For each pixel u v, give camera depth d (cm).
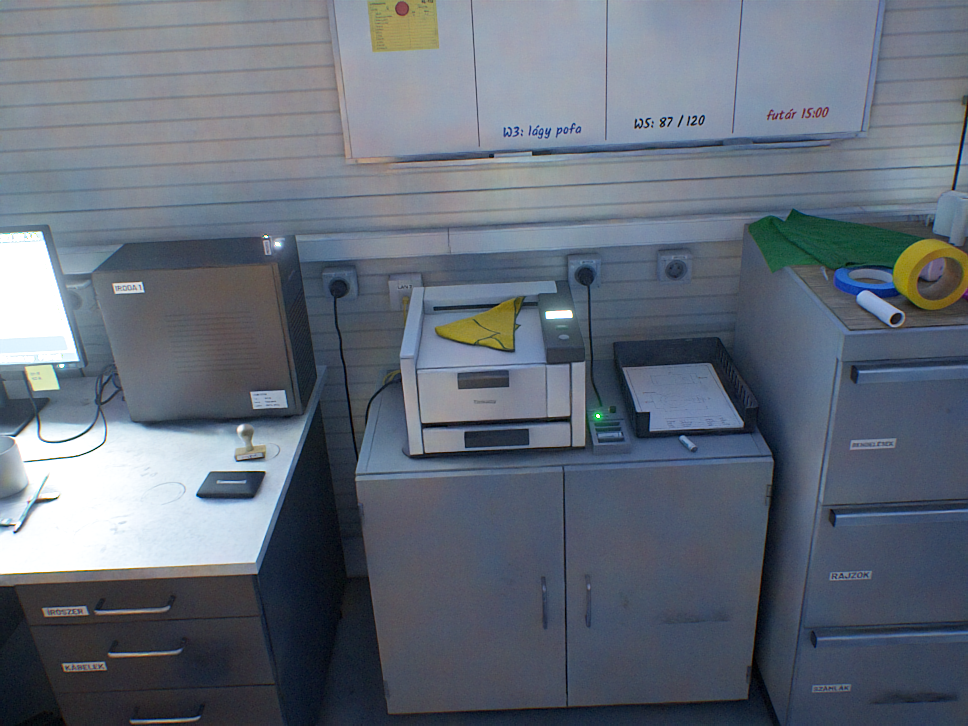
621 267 213.0
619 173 202.8
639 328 220.3
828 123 196.3
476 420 174.4
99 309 217.4
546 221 207.8
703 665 194.3
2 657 232.1
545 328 174.4
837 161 201.7
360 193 204.6
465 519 176.4
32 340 186.6
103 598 154.2
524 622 188.6
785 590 182.4
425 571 182.2
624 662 193.8
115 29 188.4
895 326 144.7
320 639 202.2
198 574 148.1
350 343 221.9
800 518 170.8
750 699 206.7
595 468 171.5
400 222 207.7
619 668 194.6
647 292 216.0
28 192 204.2
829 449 154.8
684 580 183.6
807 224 195.5
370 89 192.6
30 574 148.0
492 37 187.9
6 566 149.5
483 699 198.7
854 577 167.3
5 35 188.9
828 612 171.2
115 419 195.0
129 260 179.9
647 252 211.4
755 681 211.5
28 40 189.3
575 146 198.4
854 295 157.8
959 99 195.7
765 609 197.6
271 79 193.1
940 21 188.4
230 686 164.0
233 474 169.6
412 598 185.5
